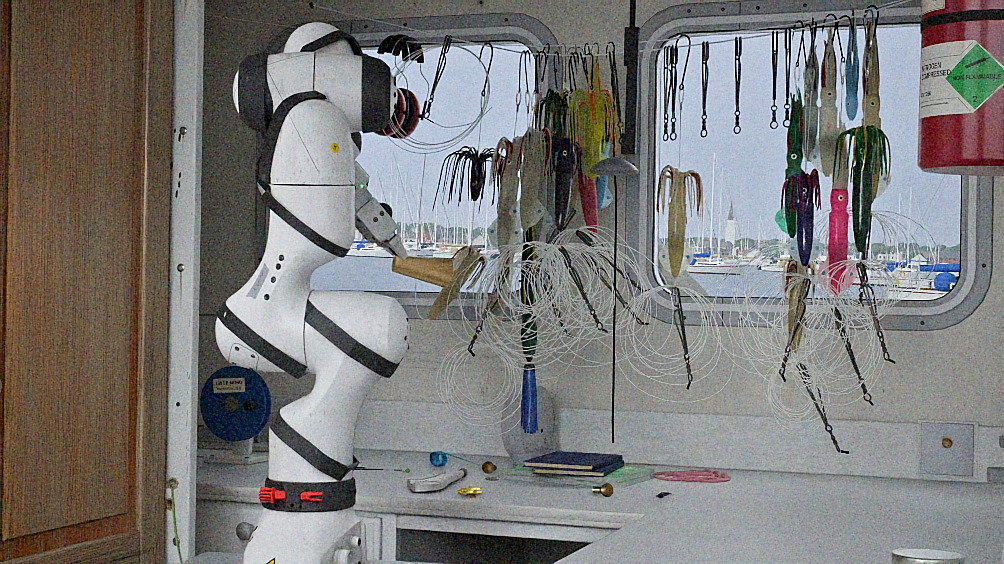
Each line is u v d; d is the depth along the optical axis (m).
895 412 2.911
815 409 2.962
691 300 3.042
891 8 2.913
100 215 2.231
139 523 2.337
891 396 2.914
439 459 3.094
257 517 2.611
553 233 2.967
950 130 1.157
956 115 1.154
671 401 3.060
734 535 2.179
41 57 2.097
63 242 2.149
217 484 2.648
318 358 1.962
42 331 2.107
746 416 2.994
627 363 3.092
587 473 2.703
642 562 1.948
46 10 2.106
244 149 3.398
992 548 2.101
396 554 2.547
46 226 2.112
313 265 1.978
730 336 3.021
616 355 3.100
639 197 3.079
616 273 3.102
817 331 2.963
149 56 2.341
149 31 2.341
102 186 2.235
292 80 2.013
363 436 3.275
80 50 2.180
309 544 1.900
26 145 2.069
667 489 2.678
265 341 1.961
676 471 2.860
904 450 2.890
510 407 2.980
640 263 3.076
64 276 2.152
